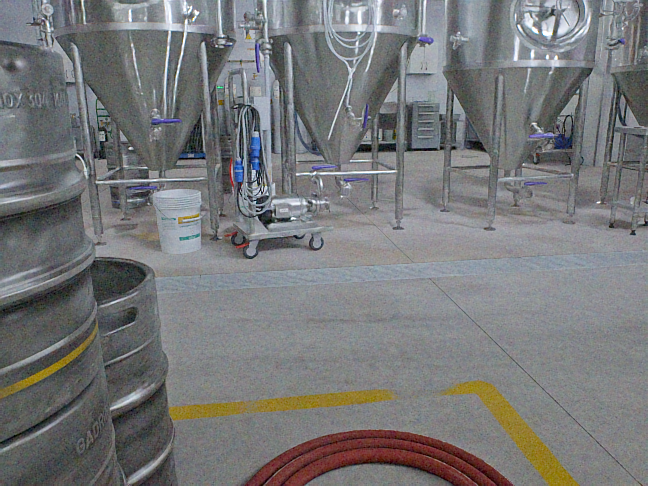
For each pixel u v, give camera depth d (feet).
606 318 7.537
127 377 3.236
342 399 5.587
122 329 3.169
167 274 9.741
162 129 11.863
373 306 8.105
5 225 1.665
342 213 14.824
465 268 9.875
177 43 10.669
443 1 31.804
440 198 16.890
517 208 15.208
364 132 13.080
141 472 3.415
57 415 1.938
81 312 2.047
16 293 1.691
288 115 11.804
